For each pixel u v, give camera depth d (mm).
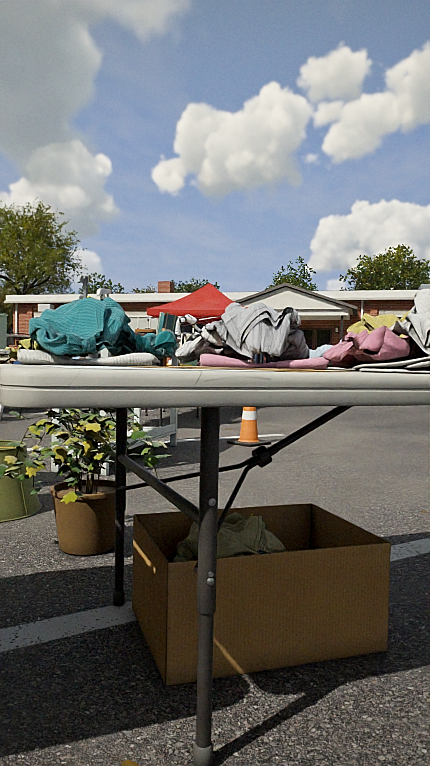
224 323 1298
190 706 1026
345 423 6191
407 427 5909
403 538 2063
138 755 896
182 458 3696
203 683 859
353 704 1043
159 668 1132
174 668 1090
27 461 1730
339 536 1429
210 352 1417
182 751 907
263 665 1149
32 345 1259
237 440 4462
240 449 4139
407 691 1088
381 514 2393
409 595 1547
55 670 1136
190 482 2956
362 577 1214
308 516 1569
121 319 1208
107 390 730
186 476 1308
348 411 7857
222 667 1121
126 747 914
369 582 1219
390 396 890
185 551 1277
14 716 987
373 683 1113
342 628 1203
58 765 870
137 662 1173
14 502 2209
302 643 1174
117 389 736
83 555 1802
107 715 995
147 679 1111
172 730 958
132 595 1420
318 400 843
